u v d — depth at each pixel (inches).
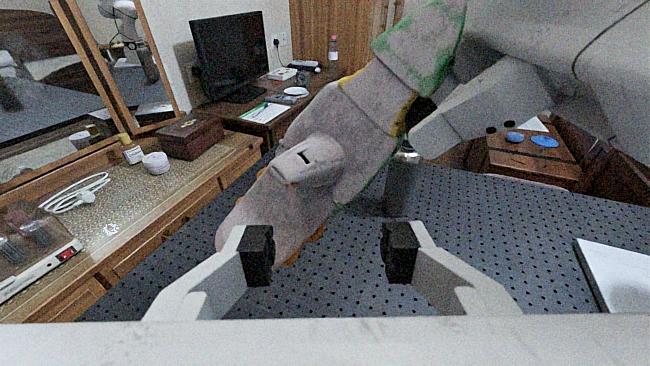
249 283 3.73
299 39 72.57
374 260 22.33
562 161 54.68
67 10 29.82
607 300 18.67
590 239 24.05
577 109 3.35
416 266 3.50
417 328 2.08
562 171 51.87
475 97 3.78
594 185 49.84
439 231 24.92
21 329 2.19
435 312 18.76
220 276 3.21
